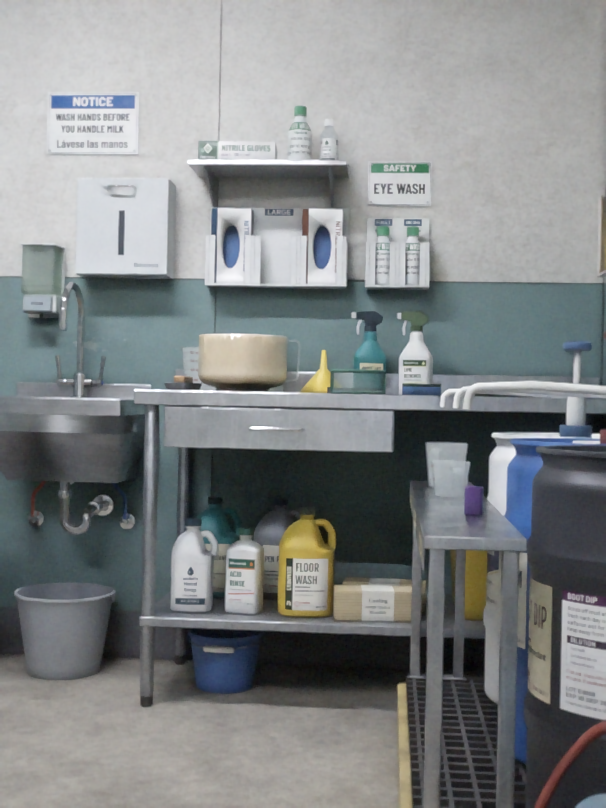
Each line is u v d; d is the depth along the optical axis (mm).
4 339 3543
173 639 3496
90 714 2876
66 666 3213
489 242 3419
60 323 3268
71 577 3525
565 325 3400
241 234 3402
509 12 3414
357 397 2872
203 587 3017
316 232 3425
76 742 2642
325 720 2866
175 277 3498
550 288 3404
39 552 3533
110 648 3512
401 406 2863
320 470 3461
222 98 3486
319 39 3461
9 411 3127
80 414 3110
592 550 1655
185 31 3496
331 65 3458
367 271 3357
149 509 2948
